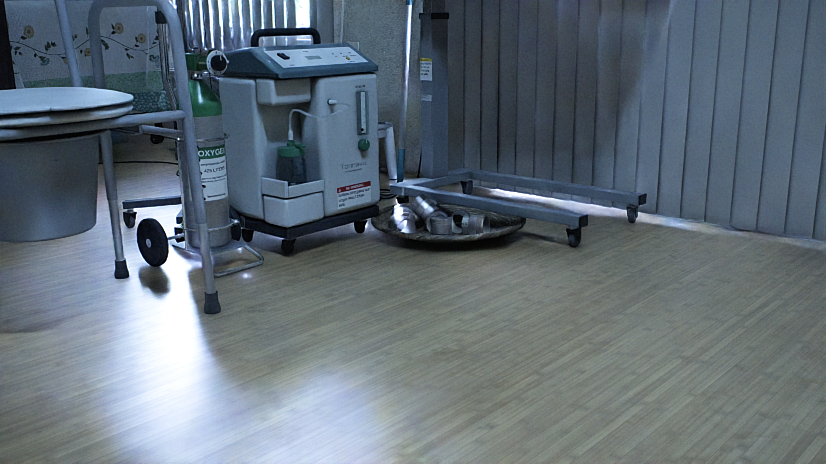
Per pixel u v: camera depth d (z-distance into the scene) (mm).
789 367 1476
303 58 2145
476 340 1615
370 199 2348
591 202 2669
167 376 1470
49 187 1533
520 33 2714
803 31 2135
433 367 1494
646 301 1820
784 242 2269
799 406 1330
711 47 2301
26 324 1728
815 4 2106
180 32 1628
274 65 2055
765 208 2293
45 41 3480
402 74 3175
